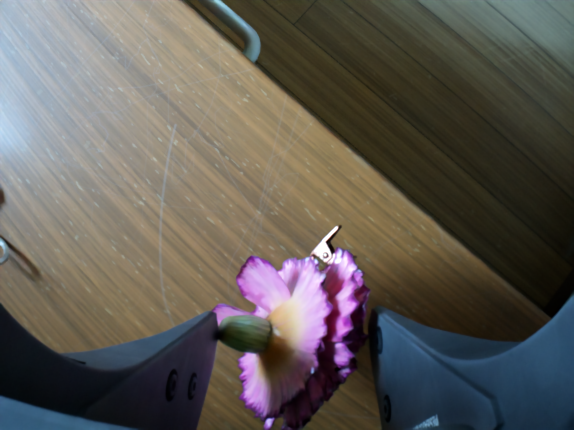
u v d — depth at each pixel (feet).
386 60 3.057
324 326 0.351
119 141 0.674
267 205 0.611
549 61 2.839
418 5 3.162
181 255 0.599
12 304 0.592
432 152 2.776
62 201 0.650
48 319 0.579
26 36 0.762
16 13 0.782
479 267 0.524
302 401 0.325
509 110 2.776
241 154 0.643
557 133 2.641
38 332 0.571
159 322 0.563
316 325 0.363
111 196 0.644
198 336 0.327
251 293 0.451
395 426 0.238
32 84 0.728
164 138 0.667
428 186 2.697
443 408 0.167
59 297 0.592
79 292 0.592
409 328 0.274
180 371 0.275
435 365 0.193
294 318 0.399
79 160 0.671
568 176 2.509
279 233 0.594
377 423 0.453
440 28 3.075
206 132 0.662
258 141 0.647
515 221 2.484
